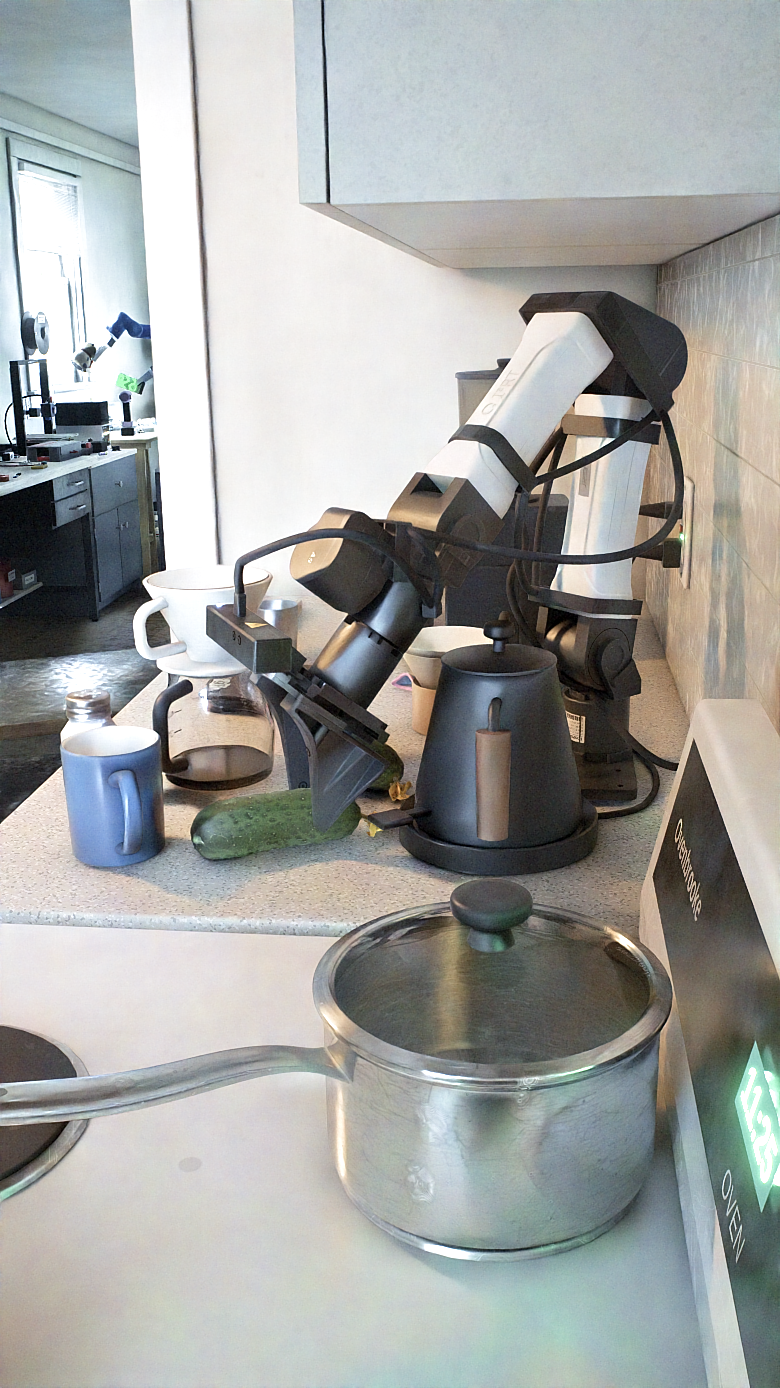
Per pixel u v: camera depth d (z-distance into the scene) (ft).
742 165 2.448
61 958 2.911
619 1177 1.972
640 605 3.802
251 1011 2.675
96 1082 1.869
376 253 6.077
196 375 6.282
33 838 3.536
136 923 3.071
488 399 3.464
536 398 3.427
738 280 3.452
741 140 2.436
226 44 5.891
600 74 2.432
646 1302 1.862
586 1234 1.987
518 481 3.407
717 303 3.863
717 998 1.981
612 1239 1.992
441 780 3.307
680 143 2.450
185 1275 1.932
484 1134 1.869
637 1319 1.830
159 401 6.340
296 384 6.296
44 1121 1.806
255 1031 2.599
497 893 2.054
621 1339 1.794
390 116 2.497
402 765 3.804
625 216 2.984
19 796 10.781
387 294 6.124
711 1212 1.753
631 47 2.412
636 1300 1.866
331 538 3.178
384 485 6.386
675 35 2.398
